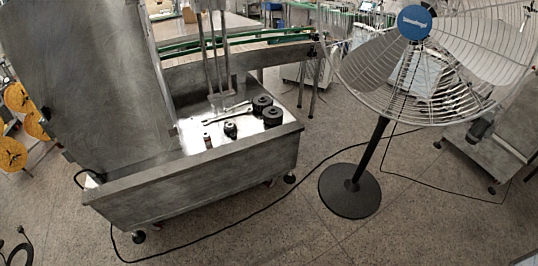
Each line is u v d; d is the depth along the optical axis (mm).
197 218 1073
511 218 900
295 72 2223
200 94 1178
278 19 4750
